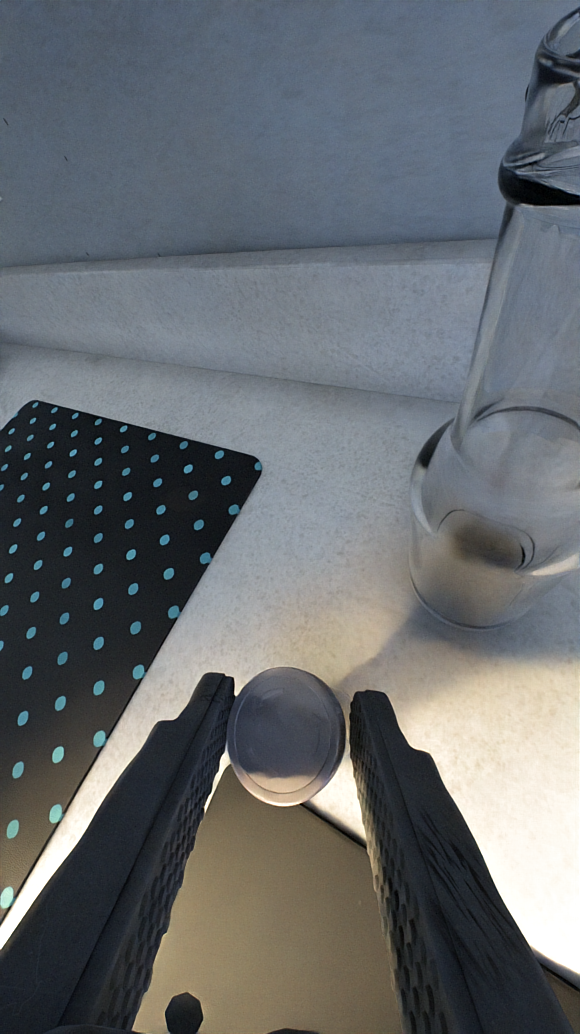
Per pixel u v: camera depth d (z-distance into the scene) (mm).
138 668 229
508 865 144
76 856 58
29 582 292
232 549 255
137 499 302
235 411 324
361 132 175
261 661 212
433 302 204
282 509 259
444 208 186
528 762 158
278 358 304
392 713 112
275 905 156
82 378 431
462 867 63
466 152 164
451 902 56
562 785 151
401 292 208
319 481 261
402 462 249
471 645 185
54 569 291
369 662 195
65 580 282
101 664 238
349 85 162
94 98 215
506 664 177
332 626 210
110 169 252
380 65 153
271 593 230
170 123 209
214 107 193
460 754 166
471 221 186
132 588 260
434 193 183
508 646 180
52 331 448
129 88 202
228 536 261
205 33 168
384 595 210
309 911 152
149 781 75
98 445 353
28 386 461
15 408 443
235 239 256
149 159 233
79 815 199
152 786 73
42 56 207
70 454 360
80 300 361
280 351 295
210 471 293
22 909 185
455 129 159
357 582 218
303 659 206
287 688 116
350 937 145
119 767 206
